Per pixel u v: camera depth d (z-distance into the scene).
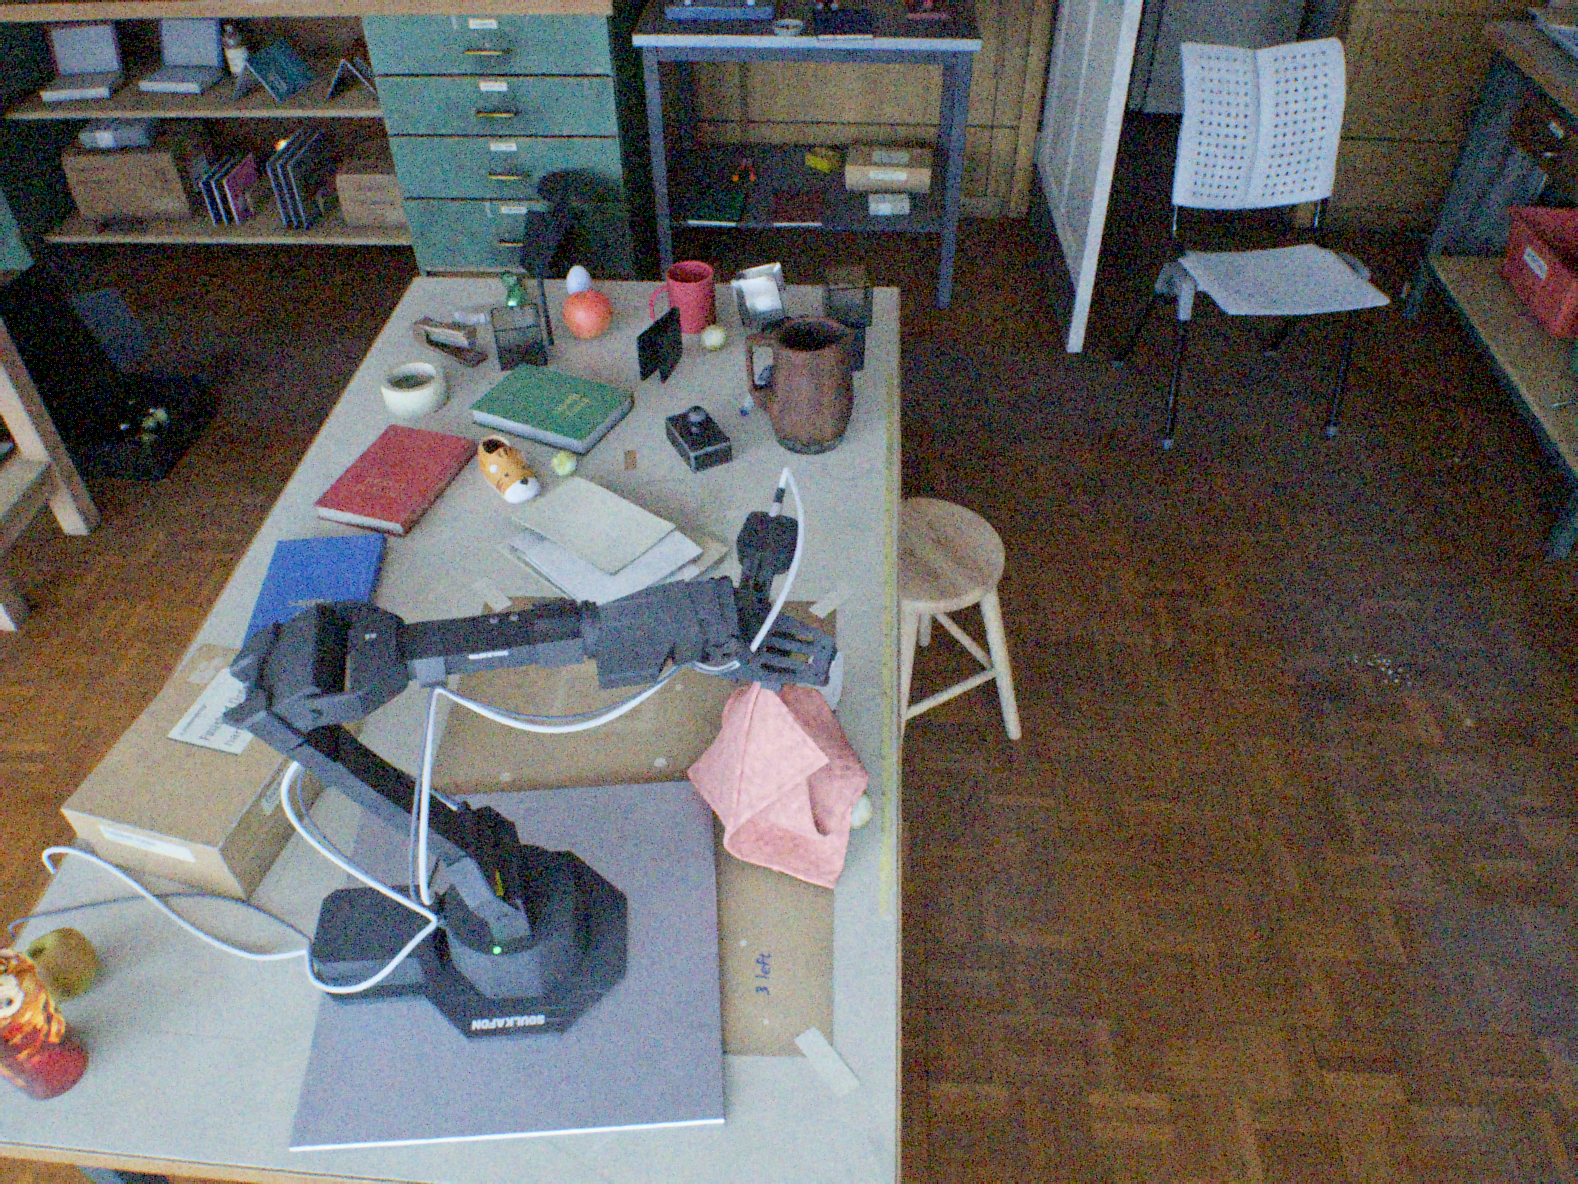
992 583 2.037
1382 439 3.094
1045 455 3.050
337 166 4.057
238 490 2.977
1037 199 3.905
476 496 1.715
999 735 2.365
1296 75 2.840
